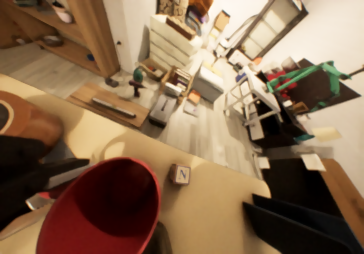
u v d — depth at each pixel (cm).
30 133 9.0
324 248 9.8
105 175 10.4
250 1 199.7
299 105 108.9
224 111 155.6
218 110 152.2
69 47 85.9
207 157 103.0
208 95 141.2
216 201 17.9
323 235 9.8
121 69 109.4
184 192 16.4
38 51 78.9
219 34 265.2
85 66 85.3
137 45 98.5
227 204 18.5
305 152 110.9
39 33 75.3
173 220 13.9
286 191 94.8
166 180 16.2
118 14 64.2
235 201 19.5
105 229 8.1
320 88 118.6
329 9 141.0
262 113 156.4
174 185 16.3
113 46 84.5
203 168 20.1
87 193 7.9
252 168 124.4
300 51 163.3
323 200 71.5
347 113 91.7
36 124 9.6
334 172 79.2
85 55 86.1
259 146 156.2
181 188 16.6
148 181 14.7
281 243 13.9
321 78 121.2
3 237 6.1
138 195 13.4
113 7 61.3
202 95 144.9
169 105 92.4
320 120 109.2
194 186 17.6
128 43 81.2
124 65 104.3
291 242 12.7
